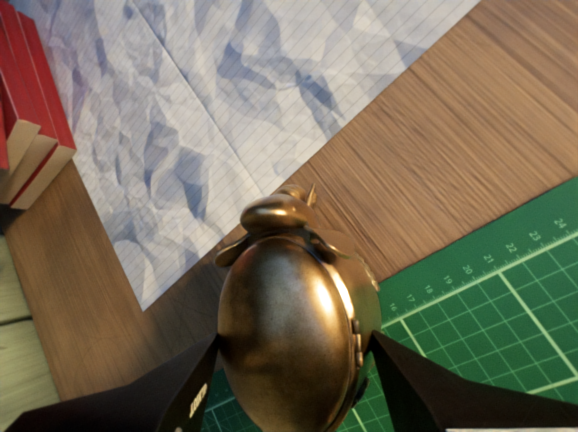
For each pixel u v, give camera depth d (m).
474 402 0.075
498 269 0.135
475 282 0.139
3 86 0.256
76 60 0.293
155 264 0.241
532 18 0.132
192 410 0.093
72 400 0.080
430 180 0.151
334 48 0.173
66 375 0.300
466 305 0.141
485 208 0.140
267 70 0.194
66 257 0.301
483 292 0.138
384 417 0.157
